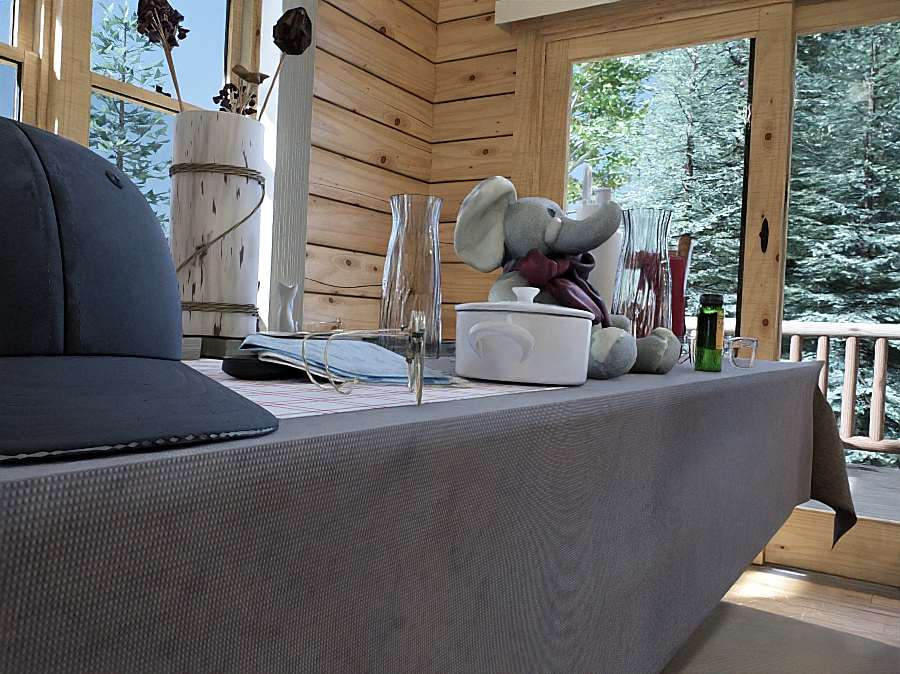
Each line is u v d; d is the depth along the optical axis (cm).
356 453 23.7
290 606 22.7
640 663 52.3
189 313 85.6
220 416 25.5
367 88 302.9
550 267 80.0
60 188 28.1
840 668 67.0
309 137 257.4
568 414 37.6
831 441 123.9
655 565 54.1
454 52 338.1
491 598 33.5
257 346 52.4
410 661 28.3
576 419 38.7
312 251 282.0
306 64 253.2
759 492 87.5
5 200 26.3
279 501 21.3
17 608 15.4
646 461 51.0
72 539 16.0
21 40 197.7
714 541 69.5
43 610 15.9
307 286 281.1
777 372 88.6
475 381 60.1
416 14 329.8
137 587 17.8
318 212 282.3
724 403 67.9
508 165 322.5
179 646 19.3
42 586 15.7
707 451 65.6
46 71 198.2
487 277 326.9
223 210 85.9
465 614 31.7
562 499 39.4
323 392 45.2
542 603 38.1
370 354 60.1
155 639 18.6
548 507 38.0
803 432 117.4
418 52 333.8
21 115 195.1
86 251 28.0
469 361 59.4
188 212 85.6
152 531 17.8
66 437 21.0
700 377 81.8
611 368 70.0
